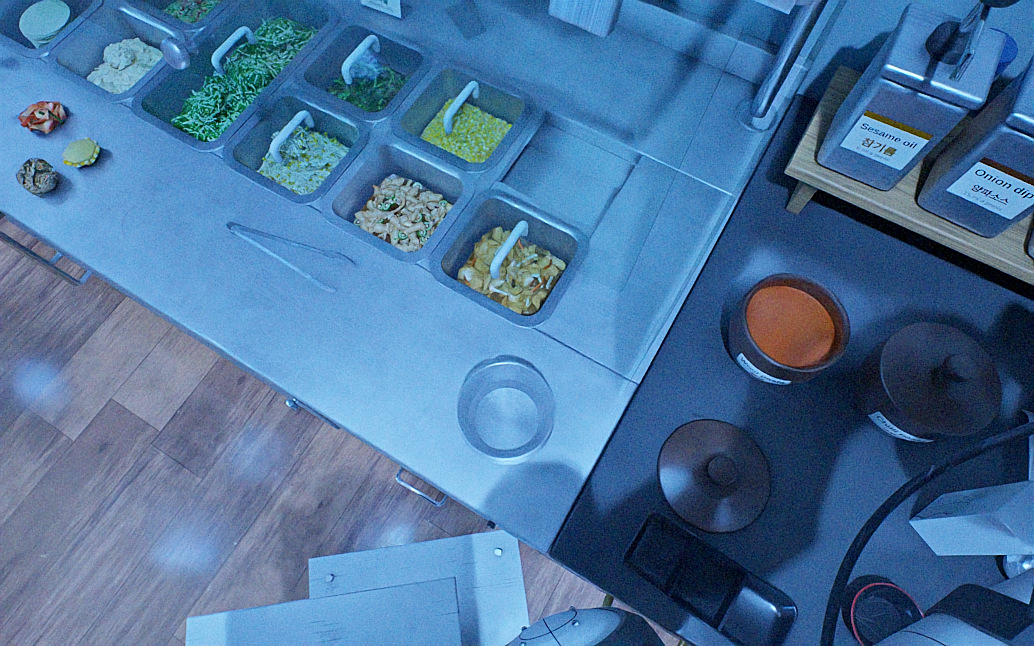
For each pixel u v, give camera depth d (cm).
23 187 83.2
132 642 143.2
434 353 76.0
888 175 69.7
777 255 80.4
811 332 70.4
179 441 160.6
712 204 83.4
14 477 157.7
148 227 83.3
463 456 71.3
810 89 89.3
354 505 154.1
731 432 70.6
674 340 76.2
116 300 176.0
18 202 85.1
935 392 63.1
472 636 141.5
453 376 74.9
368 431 72.5
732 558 66.8
